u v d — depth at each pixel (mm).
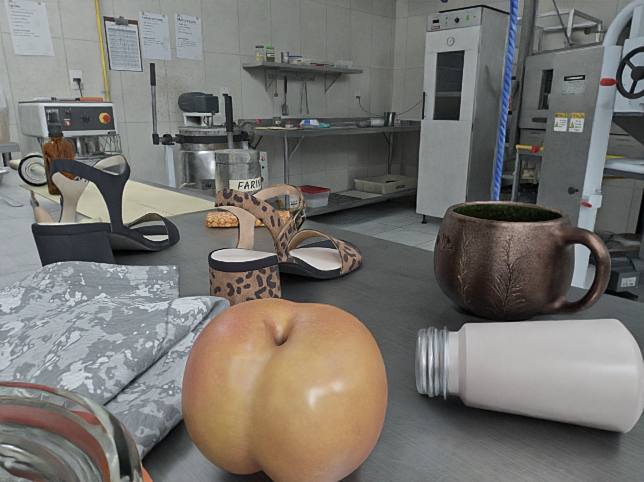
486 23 3654
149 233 583
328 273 451
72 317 289
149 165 3421
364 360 187
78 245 400
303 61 4114
